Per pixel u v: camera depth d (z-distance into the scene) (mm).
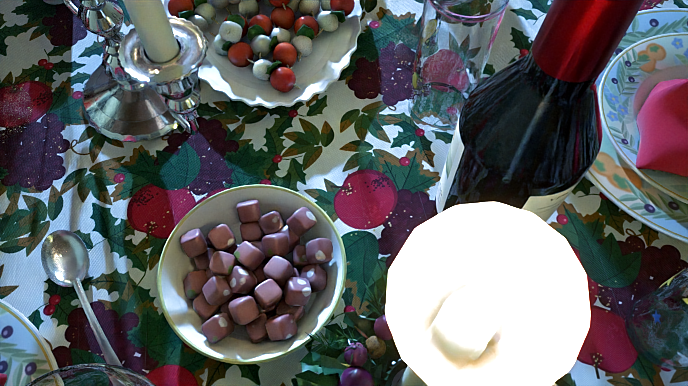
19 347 428
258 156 528
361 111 552
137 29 356
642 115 501
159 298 435
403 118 548
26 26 603
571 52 233
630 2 209
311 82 557
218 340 424
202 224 477
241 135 539
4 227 495
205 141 536
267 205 487
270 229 470
